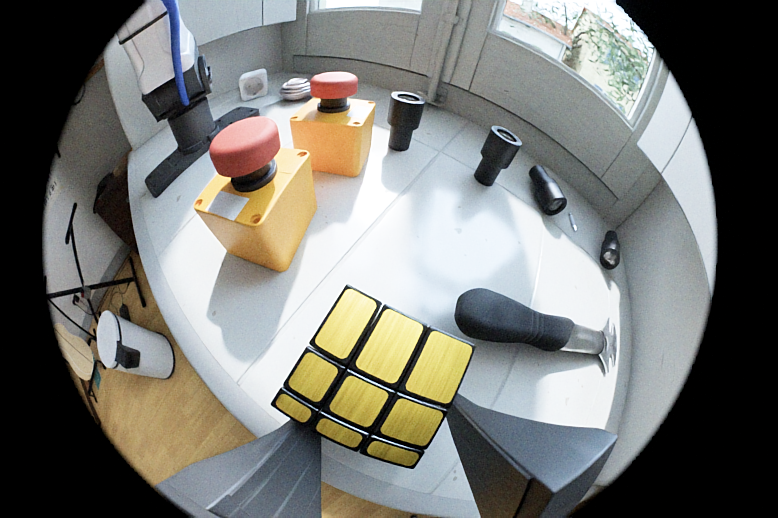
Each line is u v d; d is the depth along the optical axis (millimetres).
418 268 152
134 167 189
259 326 117
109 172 460
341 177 192
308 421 52
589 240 198
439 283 147
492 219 187
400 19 210
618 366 102
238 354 104
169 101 112
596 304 147
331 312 74
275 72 405
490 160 183
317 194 178
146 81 62
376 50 278
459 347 71
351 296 78
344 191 183
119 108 117
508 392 106
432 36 216
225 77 311
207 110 176
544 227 194
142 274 798
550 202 187
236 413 82
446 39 195
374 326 74
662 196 104
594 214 237
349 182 190
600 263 180
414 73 295
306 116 153
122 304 603
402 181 198
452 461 78
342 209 172
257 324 117
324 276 141
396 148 221
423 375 65
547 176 202
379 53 281
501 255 166
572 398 95
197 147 189
